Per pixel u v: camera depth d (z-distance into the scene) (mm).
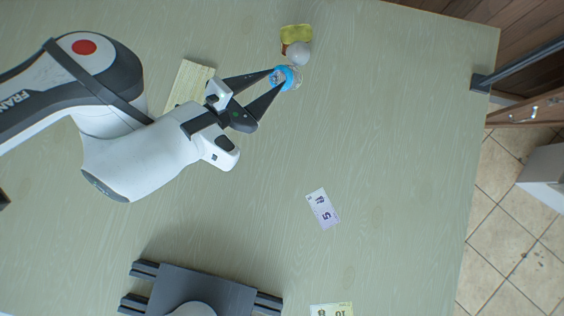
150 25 849
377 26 844
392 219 769
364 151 794
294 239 763
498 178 1503
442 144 795
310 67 828
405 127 803
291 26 760
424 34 840
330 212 771
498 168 1510
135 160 317
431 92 816
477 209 1481
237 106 442
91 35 278
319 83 821
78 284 750
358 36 840
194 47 839
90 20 852
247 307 697
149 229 768
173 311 696
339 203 775
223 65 830
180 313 658
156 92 820
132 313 702
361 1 856
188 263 756
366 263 753
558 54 1060
